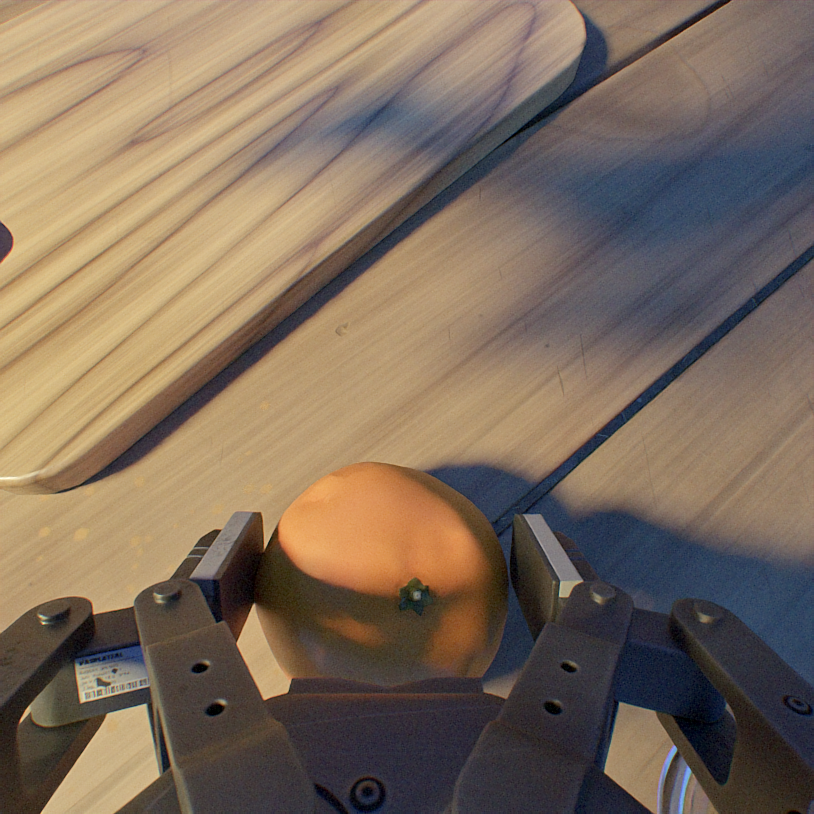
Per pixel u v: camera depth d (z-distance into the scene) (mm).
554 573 114
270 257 194
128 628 99
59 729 94
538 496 948
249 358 198
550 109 257
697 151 243
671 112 252
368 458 185
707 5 284
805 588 171
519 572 140
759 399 196
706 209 230
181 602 99
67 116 218
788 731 73
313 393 194
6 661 83
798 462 187
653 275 216
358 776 66
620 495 182
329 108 223
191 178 207
